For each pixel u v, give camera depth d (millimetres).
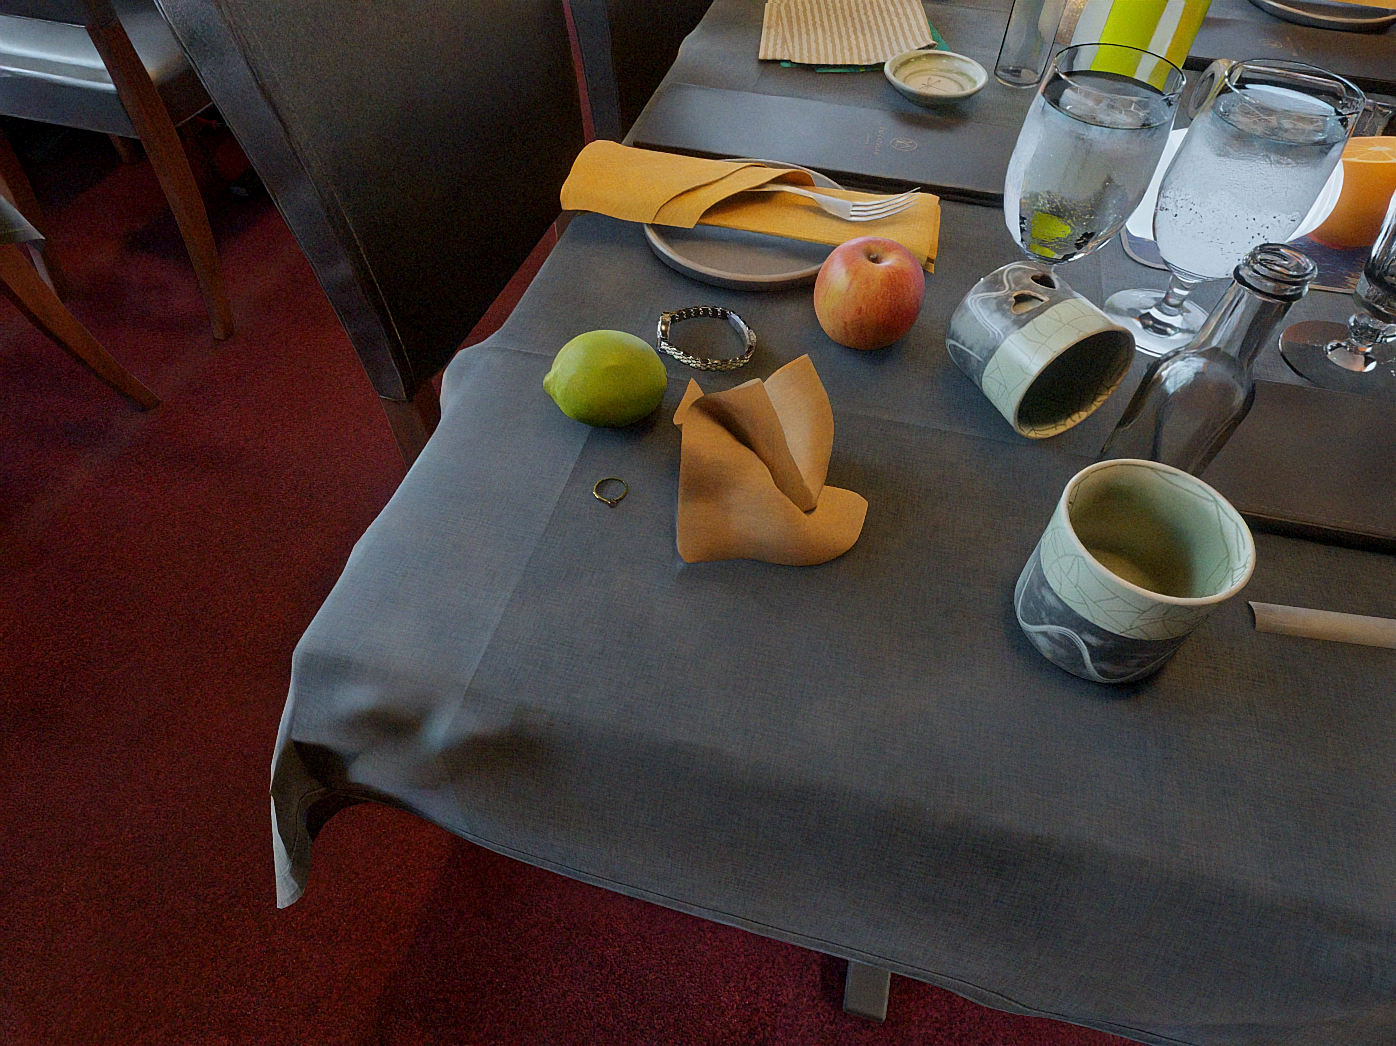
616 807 381
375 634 402
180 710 1173
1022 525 454
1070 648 377
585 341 459
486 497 458
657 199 588
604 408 460
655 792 374
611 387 453
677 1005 957
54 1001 945
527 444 485
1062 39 864
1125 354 471
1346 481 463
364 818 1083
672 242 600
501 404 505
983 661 400
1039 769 366
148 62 1412
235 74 548
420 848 1061
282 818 422
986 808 354
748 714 380
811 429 450
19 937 986
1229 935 340
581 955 987
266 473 1459
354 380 1617
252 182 2013
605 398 455
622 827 385
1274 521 446
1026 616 396
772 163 662
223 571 1325
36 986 954
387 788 407
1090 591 348
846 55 818
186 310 1742
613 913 1017
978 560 438
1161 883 341
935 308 576
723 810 370
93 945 982
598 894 1031
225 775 1115
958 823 352
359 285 668
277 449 1496
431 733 376
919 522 454
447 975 971
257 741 1147
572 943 995
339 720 379
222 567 1330
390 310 700
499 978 970
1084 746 373
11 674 1202
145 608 1278
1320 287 600
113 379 1453
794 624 411
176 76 1429
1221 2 956
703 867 386
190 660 1223
